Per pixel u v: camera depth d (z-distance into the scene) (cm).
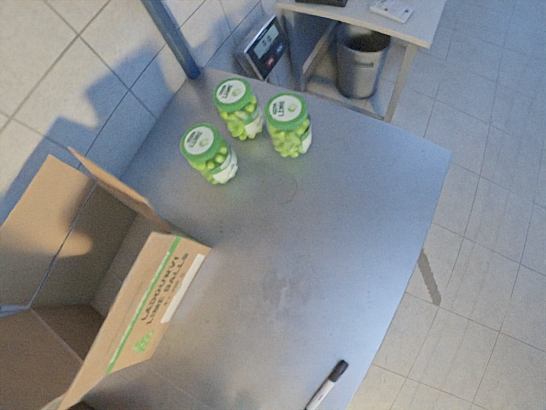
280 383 51.5
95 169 39.6
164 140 69.7
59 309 48.7
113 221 57.2
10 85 36.4
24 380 32.7
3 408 29.2
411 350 123.6
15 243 39.1
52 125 44.7
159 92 68.2
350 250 57.3
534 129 146.1
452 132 151.5
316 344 53.0
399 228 57.3
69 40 40.9
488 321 121.7
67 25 39.7
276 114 51.5
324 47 170.0
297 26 108.1
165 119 71.6
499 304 123.1
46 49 38.5
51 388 33.4
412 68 166.6
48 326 42.1
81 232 49.4
